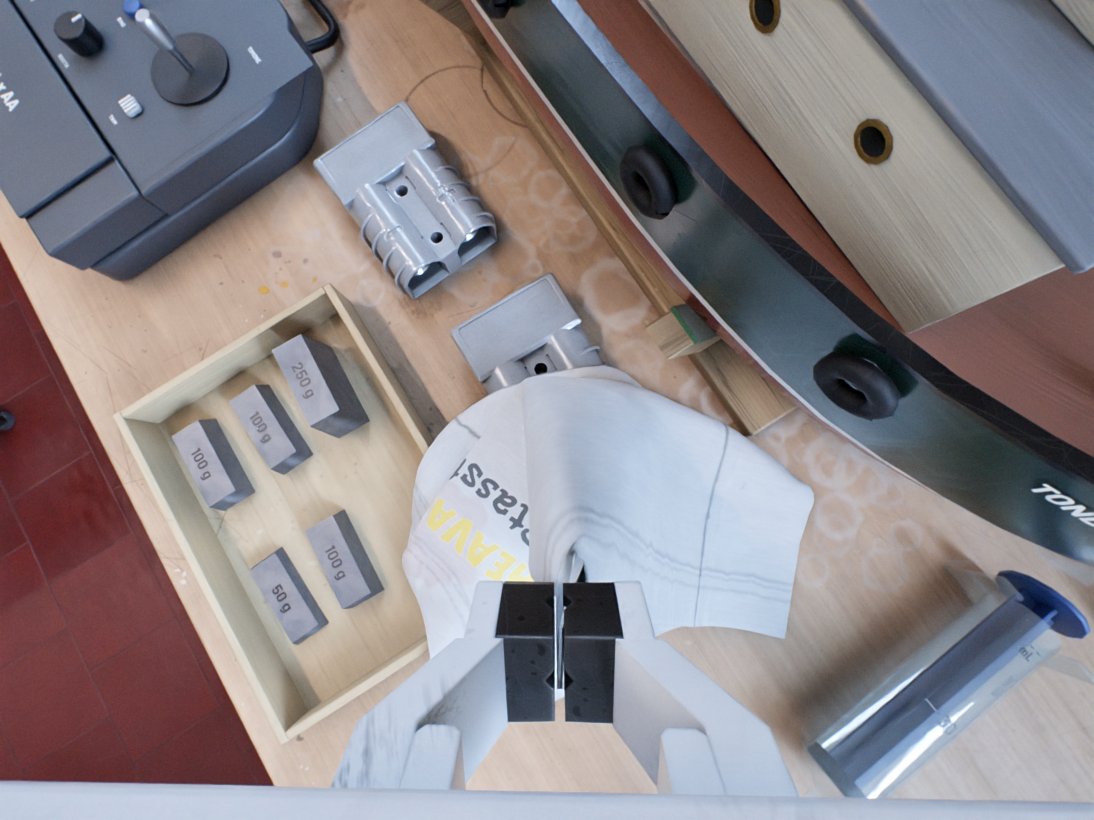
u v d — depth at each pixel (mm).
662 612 188
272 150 269
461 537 226
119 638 1052
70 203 246
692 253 166
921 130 103
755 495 241
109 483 1095
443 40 293
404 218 256
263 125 254
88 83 254
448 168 260
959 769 234
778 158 143
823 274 126
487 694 81
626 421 190
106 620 1058
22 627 1064
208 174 257
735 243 142
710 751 62
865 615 244
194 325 278
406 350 271
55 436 1114
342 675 247
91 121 274
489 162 282
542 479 135
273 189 286
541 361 246
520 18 174
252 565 256
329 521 244
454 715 74
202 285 281
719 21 134
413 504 242
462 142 284
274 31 252
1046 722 234
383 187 259
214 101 249
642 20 164
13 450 1114
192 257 283
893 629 242
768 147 144
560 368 242
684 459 228
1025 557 244
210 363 247
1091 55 94
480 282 273
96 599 1065
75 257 253
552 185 279
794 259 127
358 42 295
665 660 77
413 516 243
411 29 295
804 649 243
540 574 114
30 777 1026
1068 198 91
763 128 142
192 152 246
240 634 234
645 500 173
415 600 250
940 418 128
